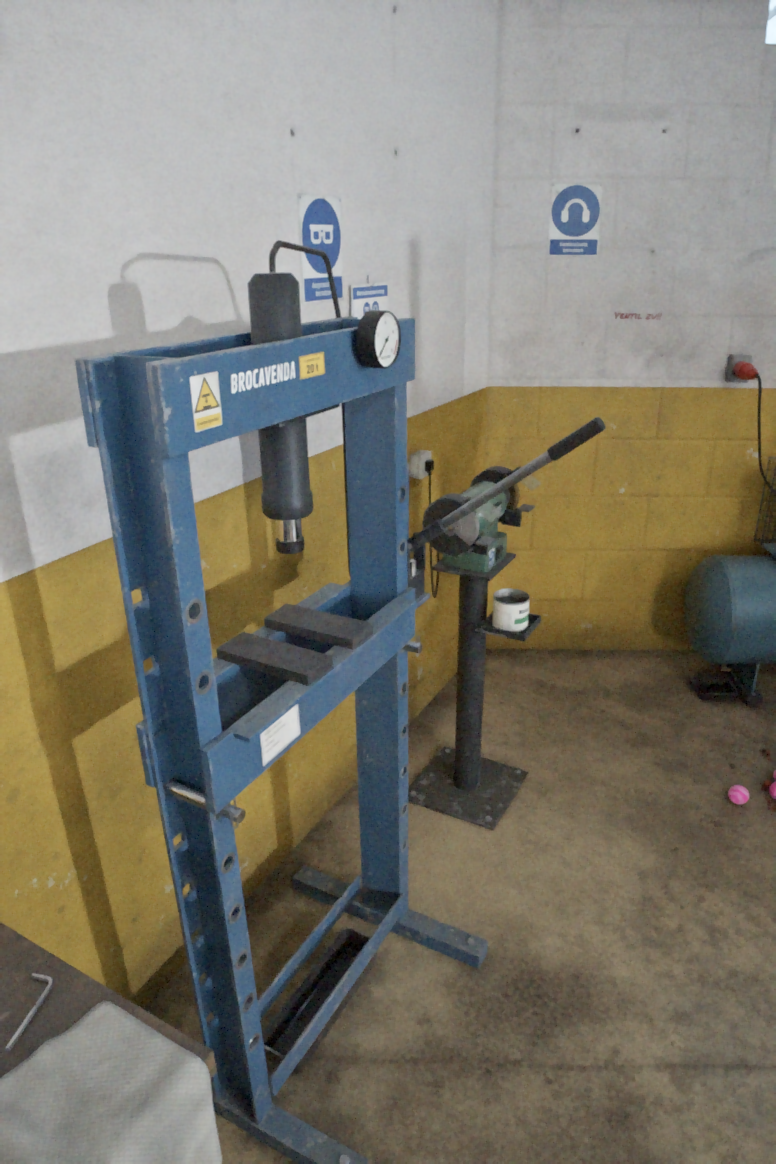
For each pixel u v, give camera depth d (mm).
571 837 2465
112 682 1622
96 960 1725
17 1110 814
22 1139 769
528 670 3448
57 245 1308
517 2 2599
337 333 1276
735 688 3202
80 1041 901
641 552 3411
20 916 1507
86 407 1034
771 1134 1586
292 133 1791
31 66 1194
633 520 3353
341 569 2381
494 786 2690
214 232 1634
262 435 1298
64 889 1601
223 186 1630
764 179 2790
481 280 2900
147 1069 869
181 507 1054
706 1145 1573
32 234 1262
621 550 3412
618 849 2410
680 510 3326
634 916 2161
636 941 2080
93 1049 891
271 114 1715
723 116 2712
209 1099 888
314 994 1943
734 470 3244
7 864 1458
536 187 2841
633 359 3079
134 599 1635
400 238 2320
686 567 3431
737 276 2933
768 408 3132
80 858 1627
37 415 1342
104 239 1392
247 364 1092
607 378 3114
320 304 2025
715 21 2591
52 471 1392
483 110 2650
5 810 1433
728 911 2165
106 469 1067
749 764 2791
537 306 3014
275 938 2111
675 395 3129
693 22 2596
